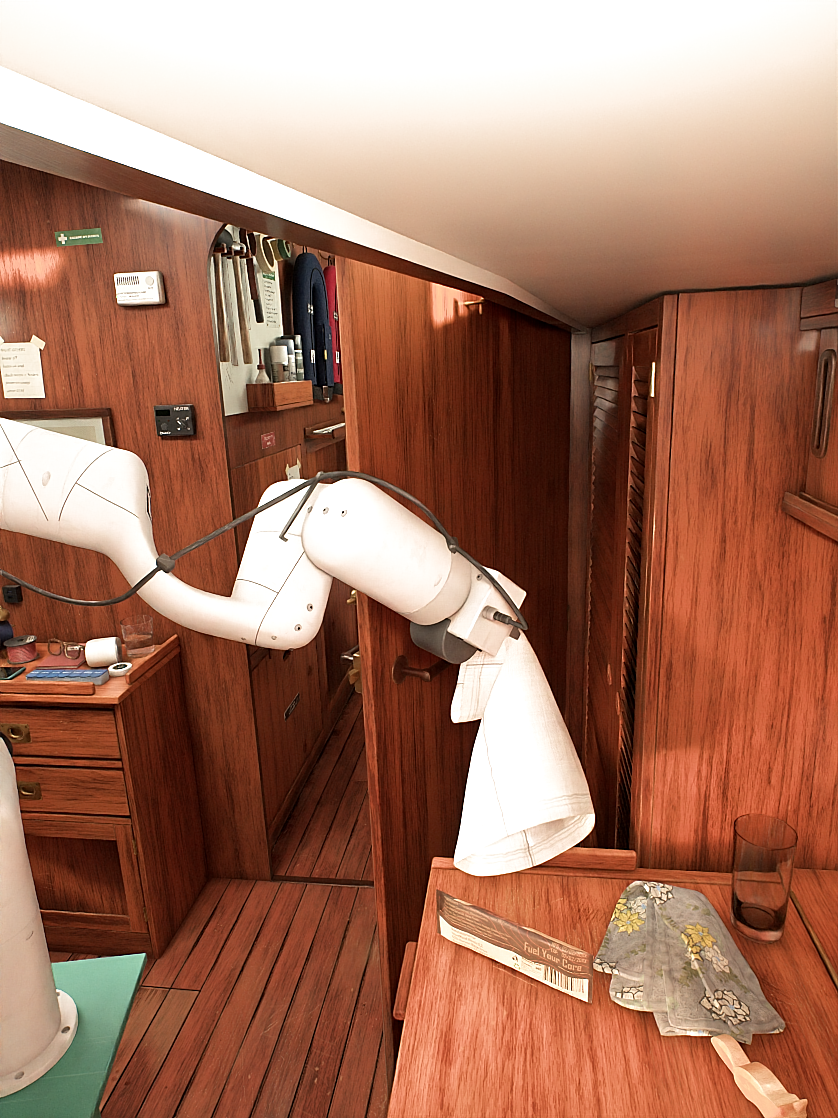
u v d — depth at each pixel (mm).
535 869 947
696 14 153
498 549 1322
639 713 944
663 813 939
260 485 2132
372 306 902
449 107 202
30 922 720
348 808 2395
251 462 2065
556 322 1086
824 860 926
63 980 841
